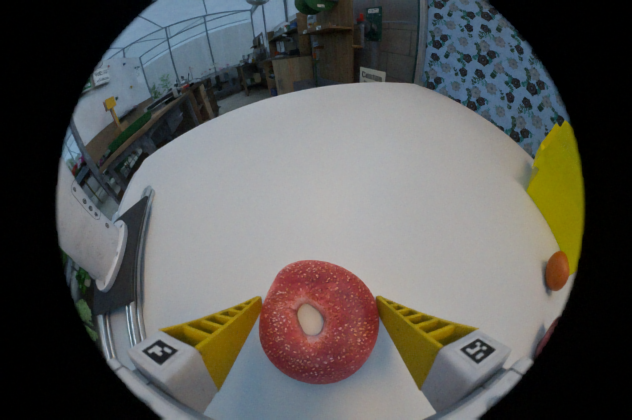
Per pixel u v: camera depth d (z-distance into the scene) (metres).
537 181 0.135
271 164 0.229
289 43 1.803
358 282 0.109
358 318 0.088
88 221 0.059
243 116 0.379
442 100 0.490
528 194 0.167
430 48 0.457
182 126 1.238
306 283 0.109
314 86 1.521
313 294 0.105
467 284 0.110
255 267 0.139
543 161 0.107
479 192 0.178
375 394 0.066
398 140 0.257
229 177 0.220
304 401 0.066
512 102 0.262
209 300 0.118
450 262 0.127
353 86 0.516
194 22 1.801
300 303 0.109
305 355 0.076
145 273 0.126
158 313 0.099
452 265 0.125
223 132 0.329
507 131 0.354
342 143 0.253
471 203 0.167
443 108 0.412
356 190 0.189
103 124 0.250
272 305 0.100
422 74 0.604
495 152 0.255
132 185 0.259
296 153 0.242
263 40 2.607
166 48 1.917
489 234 0.136
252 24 2.877
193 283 0.127
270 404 0.062
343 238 0.154
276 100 0.439
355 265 0.137
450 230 0.148
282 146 0.257
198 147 0.301
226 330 0.056
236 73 3.966
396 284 0.123
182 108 1.114
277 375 0.081
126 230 0.132
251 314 0.087
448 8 0.193
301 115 0.337
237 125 0.342
